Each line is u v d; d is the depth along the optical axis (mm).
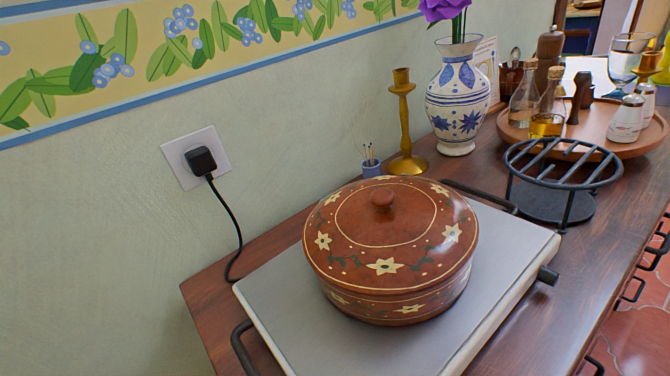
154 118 431
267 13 479
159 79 418
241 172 539
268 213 603
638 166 558
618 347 1099
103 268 452
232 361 385
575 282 392
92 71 373
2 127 342
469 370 330
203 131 475
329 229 368
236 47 466
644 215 463
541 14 1032
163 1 394
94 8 357
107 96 390
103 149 406
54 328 438
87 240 428
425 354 307
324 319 360
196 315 454
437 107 633
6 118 341
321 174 656
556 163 609
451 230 334
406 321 327
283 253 465
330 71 586
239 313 444
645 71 652
